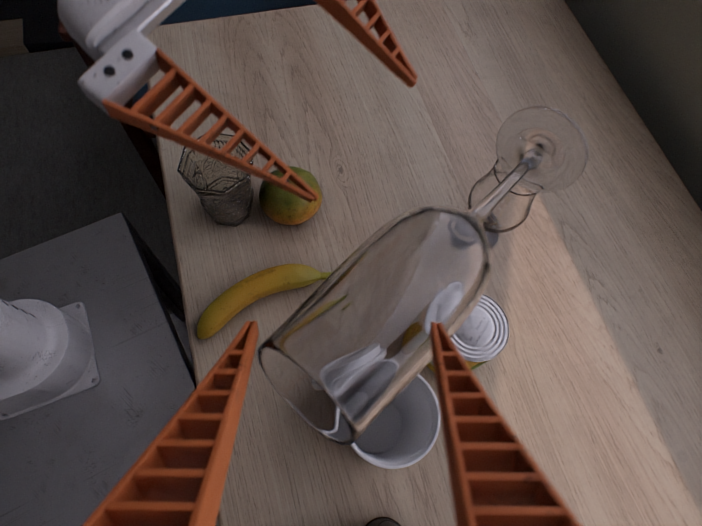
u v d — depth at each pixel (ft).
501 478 0.410
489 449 0.435
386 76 2.460
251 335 0.567
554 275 2.070
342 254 2.028
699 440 1.832
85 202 4.690
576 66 2.603
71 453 1.999
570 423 1.818
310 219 2.084
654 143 2.424
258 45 2.475
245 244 2.010
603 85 2.561
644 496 1.733
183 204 2.063
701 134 2.386
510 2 2.772
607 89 2.551
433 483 1.693
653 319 2.024
